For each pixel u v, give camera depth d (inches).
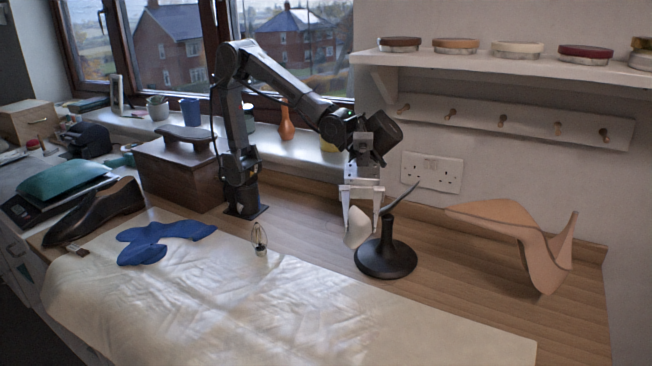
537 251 20.47
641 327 27.36
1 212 39.35
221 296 26.30
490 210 20.67
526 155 27.56
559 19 22.67
